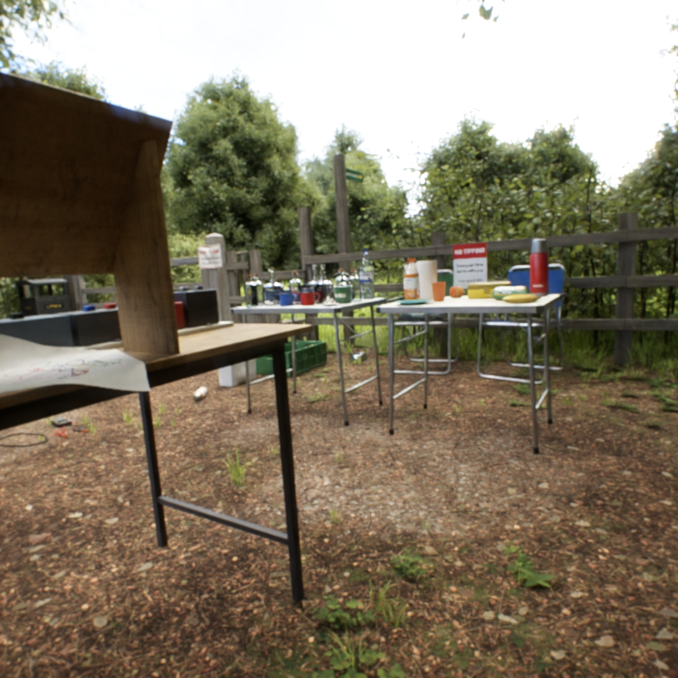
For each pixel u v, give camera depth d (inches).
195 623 48.60
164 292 34.37
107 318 40.40
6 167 27.41
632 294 144.61
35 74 253.85
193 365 37.59
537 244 93.81
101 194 32.91
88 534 67.19
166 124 33.73
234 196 796.75
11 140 26.83
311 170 1798.68
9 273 31.05
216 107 833.83
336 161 202.30
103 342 40.18
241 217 851.16
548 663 41.25
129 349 37.74
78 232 33.19
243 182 816.37
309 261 203.62
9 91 25.46
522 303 83.24
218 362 39.88
